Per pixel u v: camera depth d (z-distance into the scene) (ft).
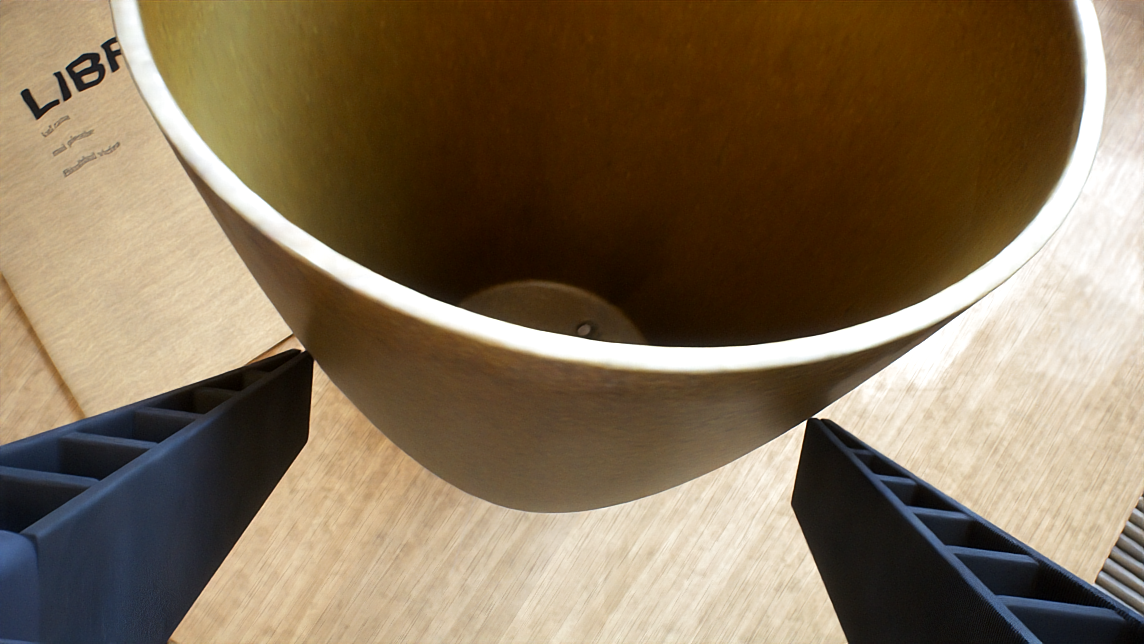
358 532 1.425
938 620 0.331
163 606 0.353
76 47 1.498
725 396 0.375
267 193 0.609
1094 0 1.603
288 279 0.385
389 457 1.443
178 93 0.446
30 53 1.494
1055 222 0.403
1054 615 0.303
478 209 0.878
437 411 0.443
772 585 1.441
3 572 0.243
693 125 0.802
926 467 1.477
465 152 0.830
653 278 0.905
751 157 0.776
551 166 0.868
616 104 0.819
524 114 0.826
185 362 1.436
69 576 0.276
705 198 0.828
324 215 0.710
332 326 0.403
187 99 0.469
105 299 1.444
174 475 0.347
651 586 1.433
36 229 1.455
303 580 1.412
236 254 1.463
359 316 0.369
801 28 0.696
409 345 0.371
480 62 0.776
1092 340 1.518
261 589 1.407
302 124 0.661
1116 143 1.568
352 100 0.710
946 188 0.572
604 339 0.931
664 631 1.425
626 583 1.432
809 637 1.433
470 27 0.749
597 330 0.939
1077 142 0.431
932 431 1.486
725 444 0.465
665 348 0.348
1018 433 1.491
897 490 0.427
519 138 0.842
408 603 1.414
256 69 0.592
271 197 0.616
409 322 0.349
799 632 1.433
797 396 0.402
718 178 0.810
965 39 0.573
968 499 1.473
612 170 0.864
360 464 1.440
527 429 0.428
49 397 1.433
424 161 0.808
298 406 0.508
